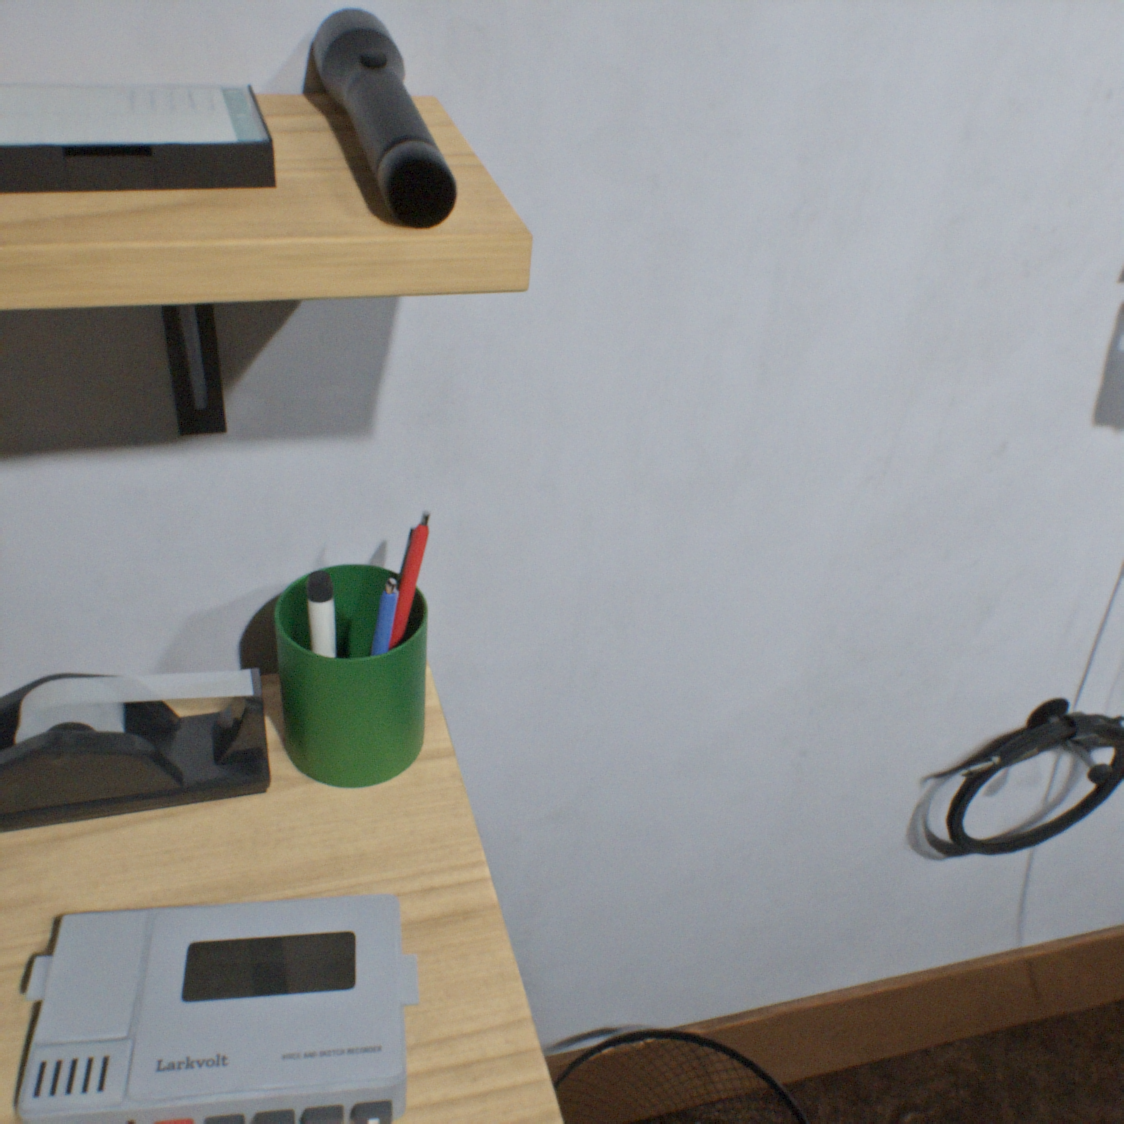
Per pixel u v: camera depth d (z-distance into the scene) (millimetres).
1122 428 768
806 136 564
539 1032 1098
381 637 547
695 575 746
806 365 658
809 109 555
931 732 947
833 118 561
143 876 555
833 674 857
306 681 563
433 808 605
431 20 481
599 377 623
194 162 376
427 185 359
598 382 625
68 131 372
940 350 678
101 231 347
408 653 565
